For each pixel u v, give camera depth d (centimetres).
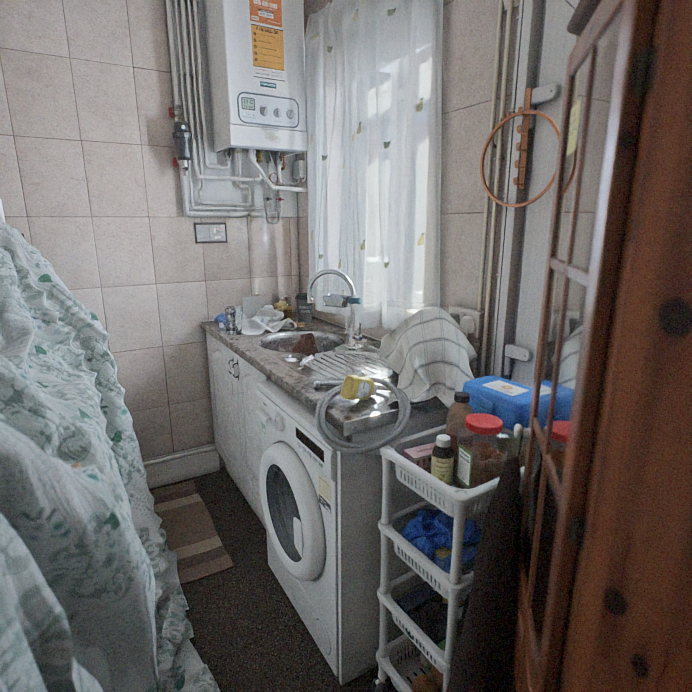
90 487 86.5
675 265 49.6
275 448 160.2
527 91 131.4
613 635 61.6
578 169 72.0
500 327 150.9
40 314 159.3
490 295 151.5
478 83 146.4
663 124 48.9
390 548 146.4
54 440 93.7
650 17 50.0
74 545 81.8
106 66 209.0
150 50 216.1
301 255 272.9
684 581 53.0
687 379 50.1
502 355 152.0
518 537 109.4
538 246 138.0
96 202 218.4
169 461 262.0
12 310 142.2
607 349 59.6
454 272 166.4
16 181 201.7
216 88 223.2
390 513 130.8
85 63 205.0
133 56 213.3
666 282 50.6
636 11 50.1
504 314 148.8
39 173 205.1
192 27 223.3
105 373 173.6
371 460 134.4
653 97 49.4
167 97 223.8
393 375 163.9
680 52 46.8
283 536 170.7
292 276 276.9
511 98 136.8
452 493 104.3
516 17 131.1
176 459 263.9
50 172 207.1
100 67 208.0
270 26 213.1
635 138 53.1
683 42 46.4
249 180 245.0
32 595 71.3
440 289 173.9
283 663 156.5
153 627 103.6
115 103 213.7
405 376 149.9
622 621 60.3
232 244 254.8
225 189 247.3
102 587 88.1
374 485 137.1
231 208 246.5
